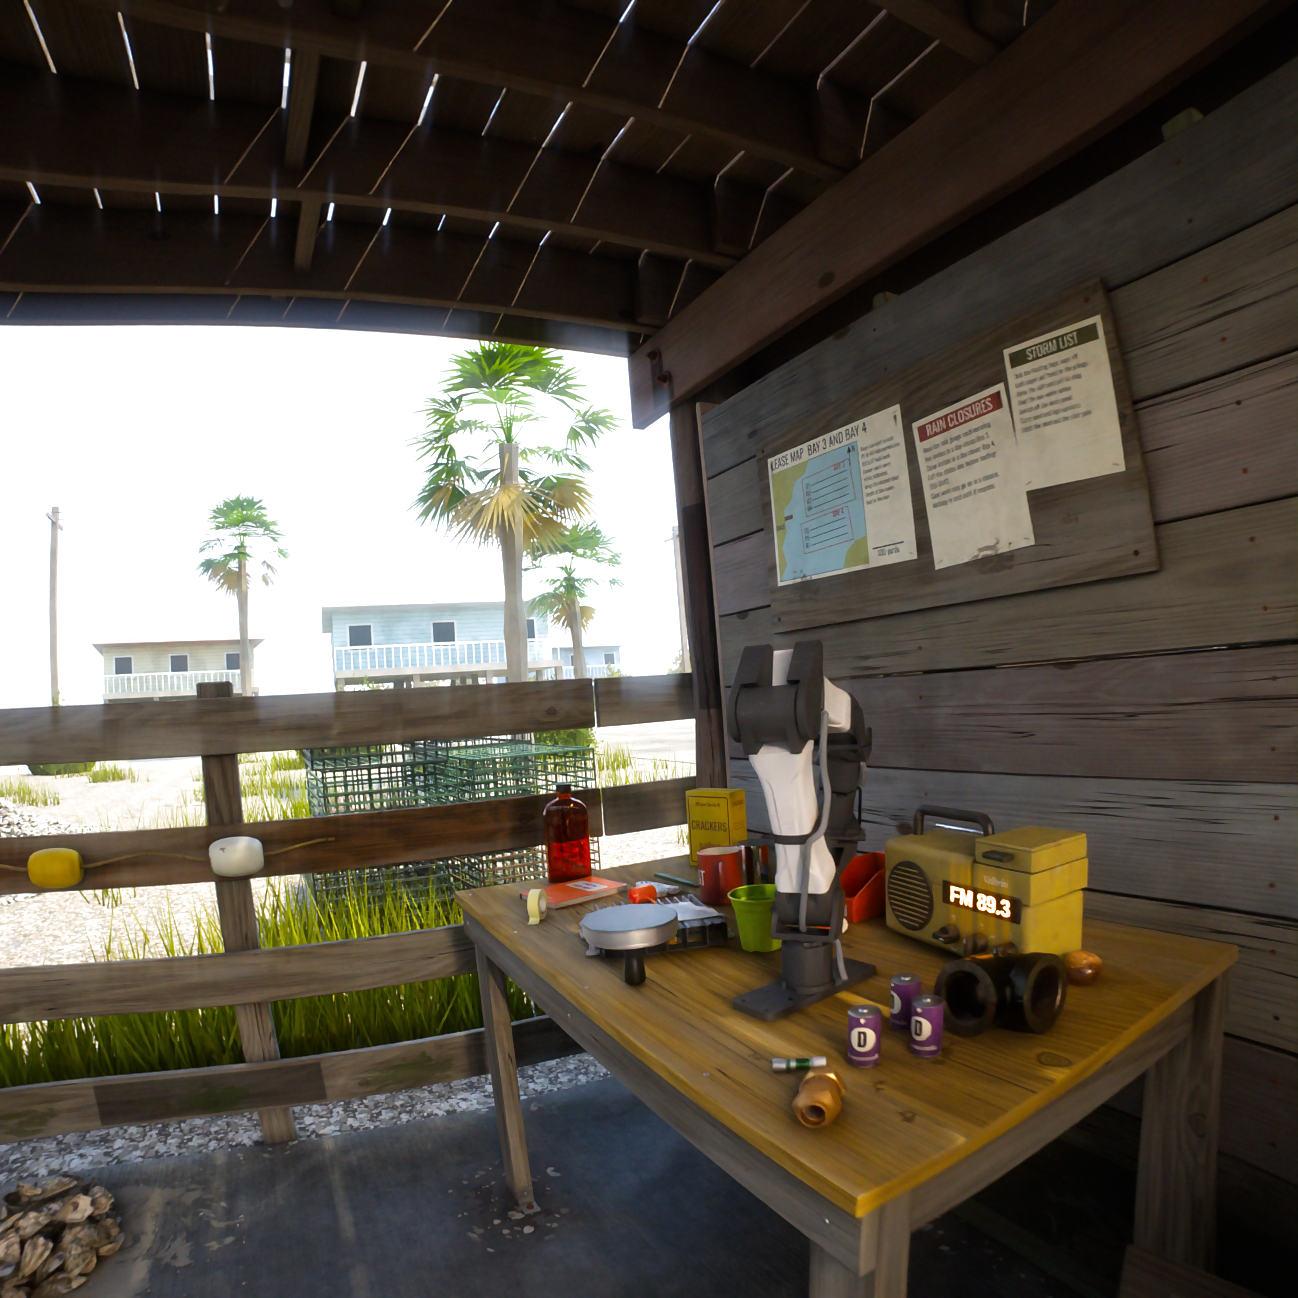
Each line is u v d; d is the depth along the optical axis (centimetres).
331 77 119.4
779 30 115.8
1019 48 93.7
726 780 200.0
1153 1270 61.5
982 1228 117.7
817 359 153.9
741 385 205.2
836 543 152.0
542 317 195.0
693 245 164.6
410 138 136.2
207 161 118.1
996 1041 67.2
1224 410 79.5
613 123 143.5
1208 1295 57.9
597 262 199.6
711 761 202.9
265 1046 170.0
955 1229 120.1
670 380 203.1
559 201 150.3
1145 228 84.9
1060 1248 100.0
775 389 167.9
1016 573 113.0
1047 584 107.7
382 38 93.4
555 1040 200.6
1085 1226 96.6
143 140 112.8
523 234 187.1
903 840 104.7
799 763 81.6
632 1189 149.8
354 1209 140.8
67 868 143.7
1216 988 74.2
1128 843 96.5
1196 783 86.8
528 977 116.4
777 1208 57.1
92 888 153.1
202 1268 116.8
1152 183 82.8
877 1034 67.2
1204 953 76.2
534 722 204.3
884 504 138.9
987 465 116.2
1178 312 83.0
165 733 164.0
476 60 100.1
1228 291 76.6
